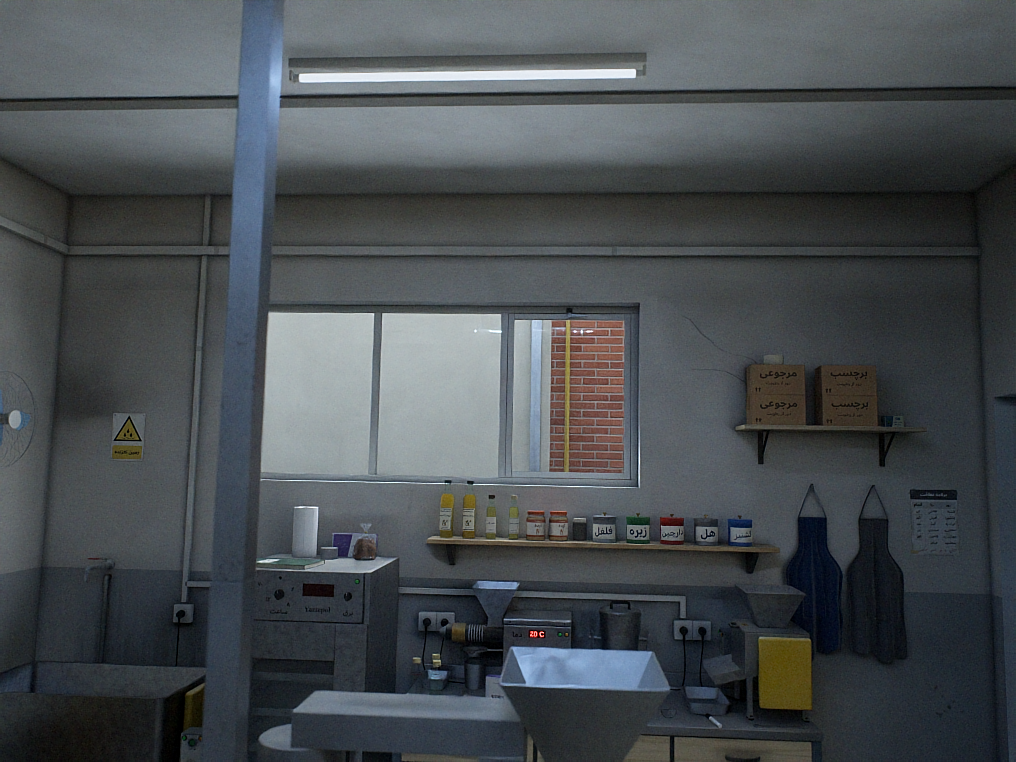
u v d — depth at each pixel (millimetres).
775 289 4048
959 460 3903
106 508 4163
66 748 3456
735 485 3962
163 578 4106
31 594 4078
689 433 4003
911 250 3983
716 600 3912
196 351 4191
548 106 3162
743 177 3890
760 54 2734
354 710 1917
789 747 3244
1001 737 3723
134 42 2736
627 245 4122
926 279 4003
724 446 3985
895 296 4004
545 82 2964
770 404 3815
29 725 3477
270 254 1828
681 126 3323
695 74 2882
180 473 4156
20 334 3974
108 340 4256
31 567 4076
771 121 3258
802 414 3798
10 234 3895
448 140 3514
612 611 3708
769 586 3694
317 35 2668
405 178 3993
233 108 3206
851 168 3747
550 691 1782
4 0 2498
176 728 3572
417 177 3976
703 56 2755
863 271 4027
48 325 4186
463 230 4188
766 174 3844
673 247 4064
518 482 4139
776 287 4048
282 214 4263
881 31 2577
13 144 3655
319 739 1887
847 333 4001
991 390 3848
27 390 4030
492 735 1862
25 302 4007
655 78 2917
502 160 3732
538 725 1819
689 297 4073
